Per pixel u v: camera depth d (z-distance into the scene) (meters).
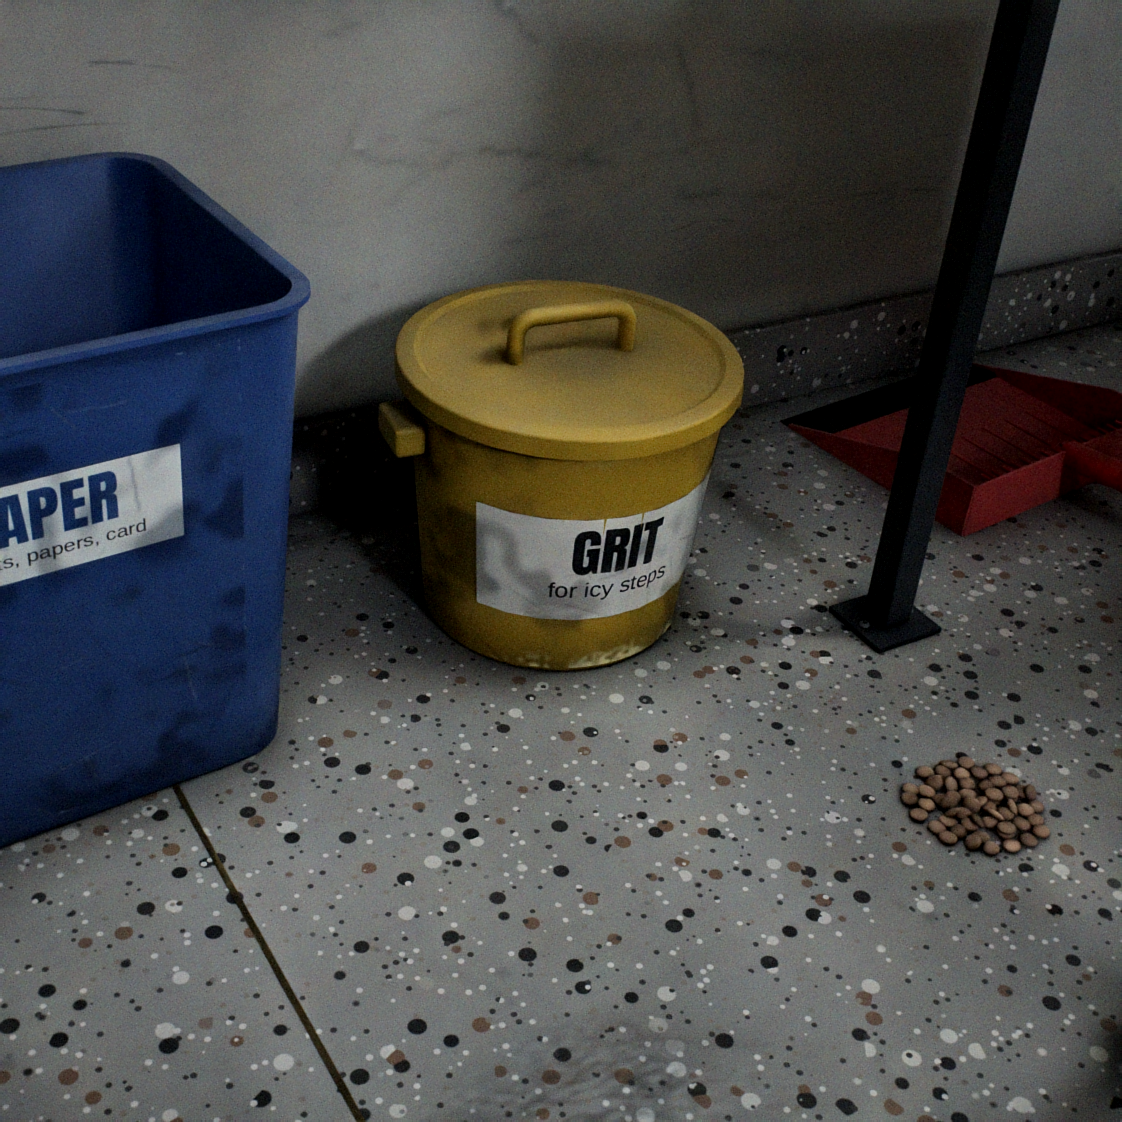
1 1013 0.824
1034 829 0.994
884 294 1.470
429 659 1.098
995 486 1.272
